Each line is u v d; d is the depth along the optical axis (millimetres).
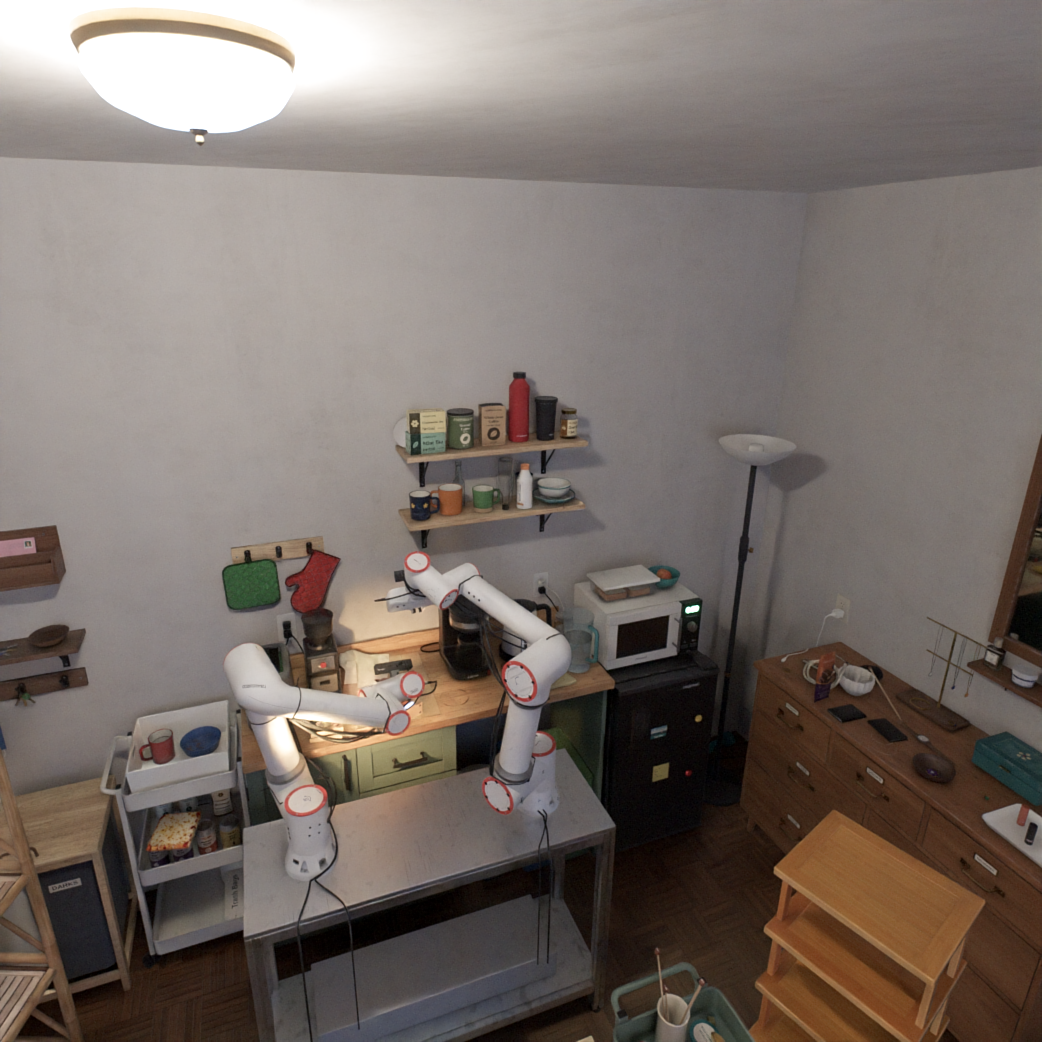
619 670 2788
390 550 2714
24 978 2009
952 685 2522
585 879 2831
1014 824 2008
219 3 774
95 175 2016
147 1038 2249
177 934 2510
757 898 2752
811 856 1493
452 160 1980
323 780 2332
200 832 2408
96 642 2423
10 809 1844
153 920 2649
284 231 2237
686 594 2873
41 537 2252
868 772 2347
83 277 2082
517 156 1903
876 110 1315
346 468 2551
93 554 2331
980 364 2296
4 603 2280
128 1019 2305
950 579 2483
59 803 2373
